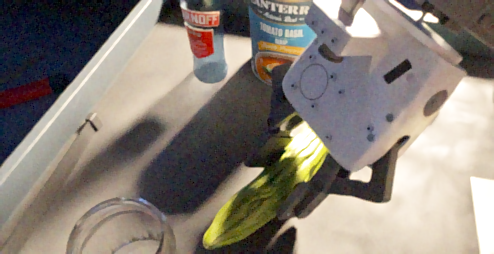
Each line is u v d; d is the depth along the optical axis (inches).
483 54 19.35
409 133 11.36
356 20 9.78
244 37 20.80
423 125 11.50
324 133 12.21
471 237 13.76
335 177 13.09
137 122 17.48
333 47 9.51
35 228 14.53
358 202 14.73
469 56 19.33
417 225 14.10
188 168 15.91
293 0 15.10
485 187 14.89
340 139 11.81
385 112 10.96
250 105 17.86
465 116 17.05
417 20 11.40
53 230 14.46
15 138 61.74
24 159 14.93
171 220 14.54
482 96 17.72
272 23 16.07
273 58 17.32
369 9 11.44
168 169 15.91
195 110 17.79
